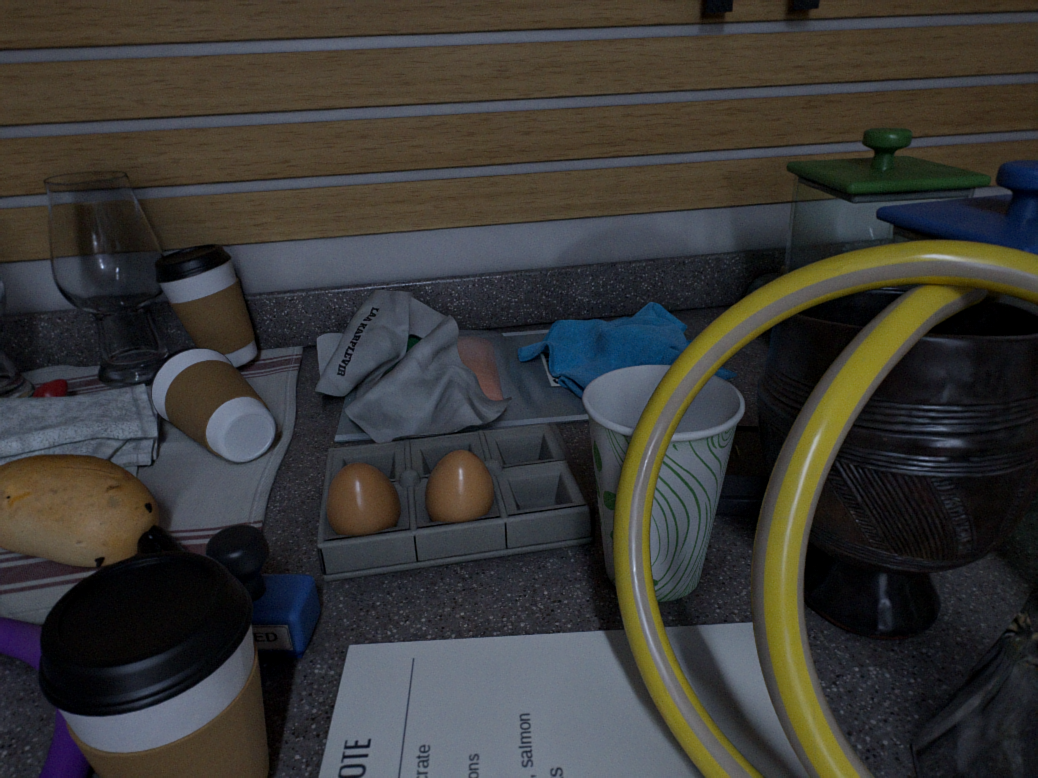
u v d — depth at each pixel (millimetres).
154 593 247
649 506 313
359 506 398
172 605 242
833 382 239
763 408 340
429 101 661
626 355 631
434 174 693
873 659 344
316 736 316
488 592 395
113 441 522
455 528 407
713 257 768
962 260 262
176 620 236
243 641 246
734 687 329
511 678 338
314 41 628
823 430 233
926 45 721
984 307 311
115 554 408
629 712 319
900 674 335
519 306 752
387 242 713
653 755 299
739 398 354
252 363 695
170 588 250
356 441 553
